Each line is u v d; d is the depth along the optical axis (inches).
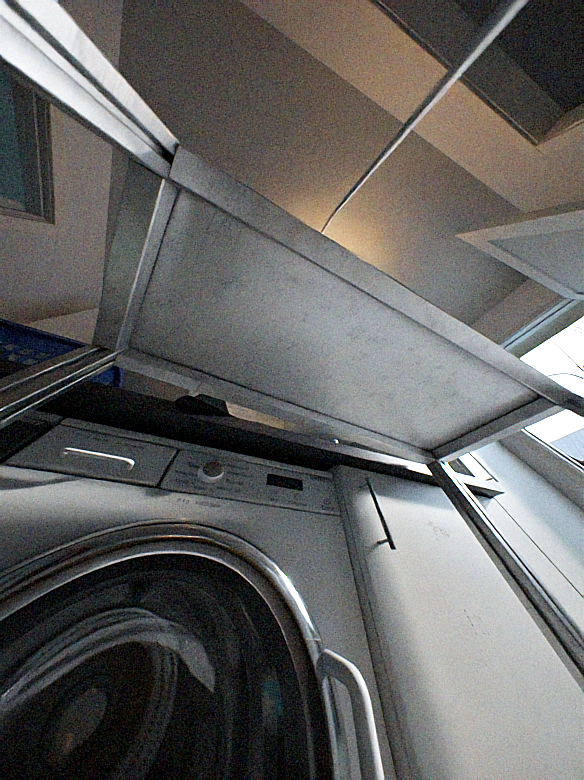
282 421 59.52
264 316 14.76
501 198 53.09
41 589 8.99
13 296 44.24
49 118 35.21
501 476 35.87
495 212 54.81
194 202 10.92
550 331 61.30
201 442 20.82
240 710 15.28
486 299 68.78
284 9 34.75
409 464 25.36
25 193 40.84
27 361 38.52
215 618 21.13
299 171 49.73
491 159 44.35
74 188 44.33
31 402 10.49
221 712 16.75
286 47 39.37
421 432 23.12
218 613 21.08
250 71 40.98
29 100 33.62
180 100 43.09
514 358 15.48
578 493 38.48
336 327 15.33
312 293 13.82
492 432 21.37
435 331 14.08
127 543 11.07
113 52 38.75
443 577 16.73
